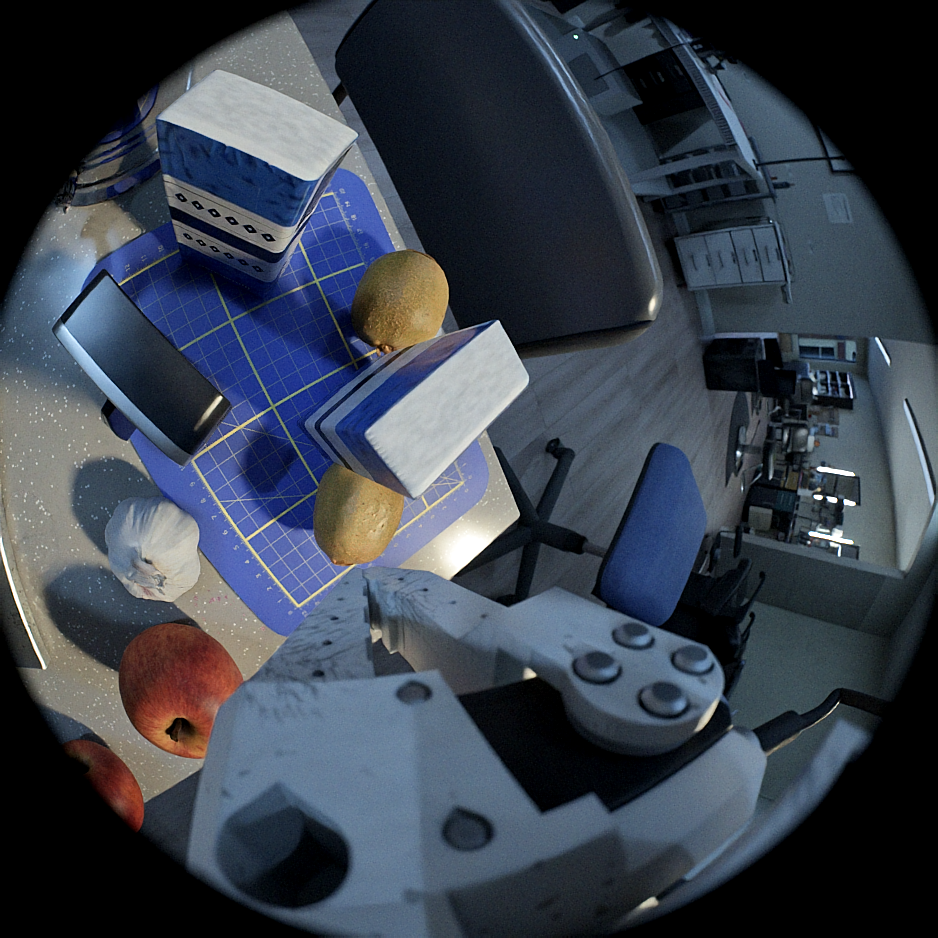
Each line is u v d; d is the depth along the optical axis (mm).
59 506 99
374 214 174
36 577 87
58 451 97
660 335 1930
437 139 202
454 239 261
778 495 3955
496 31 113
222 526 155
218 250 105
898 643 1387
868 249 946
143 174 88
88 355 62
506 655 52
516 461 1324
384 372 128
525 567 1231
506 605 1320
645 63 1021
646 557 715
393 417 88
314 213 155
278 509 172
